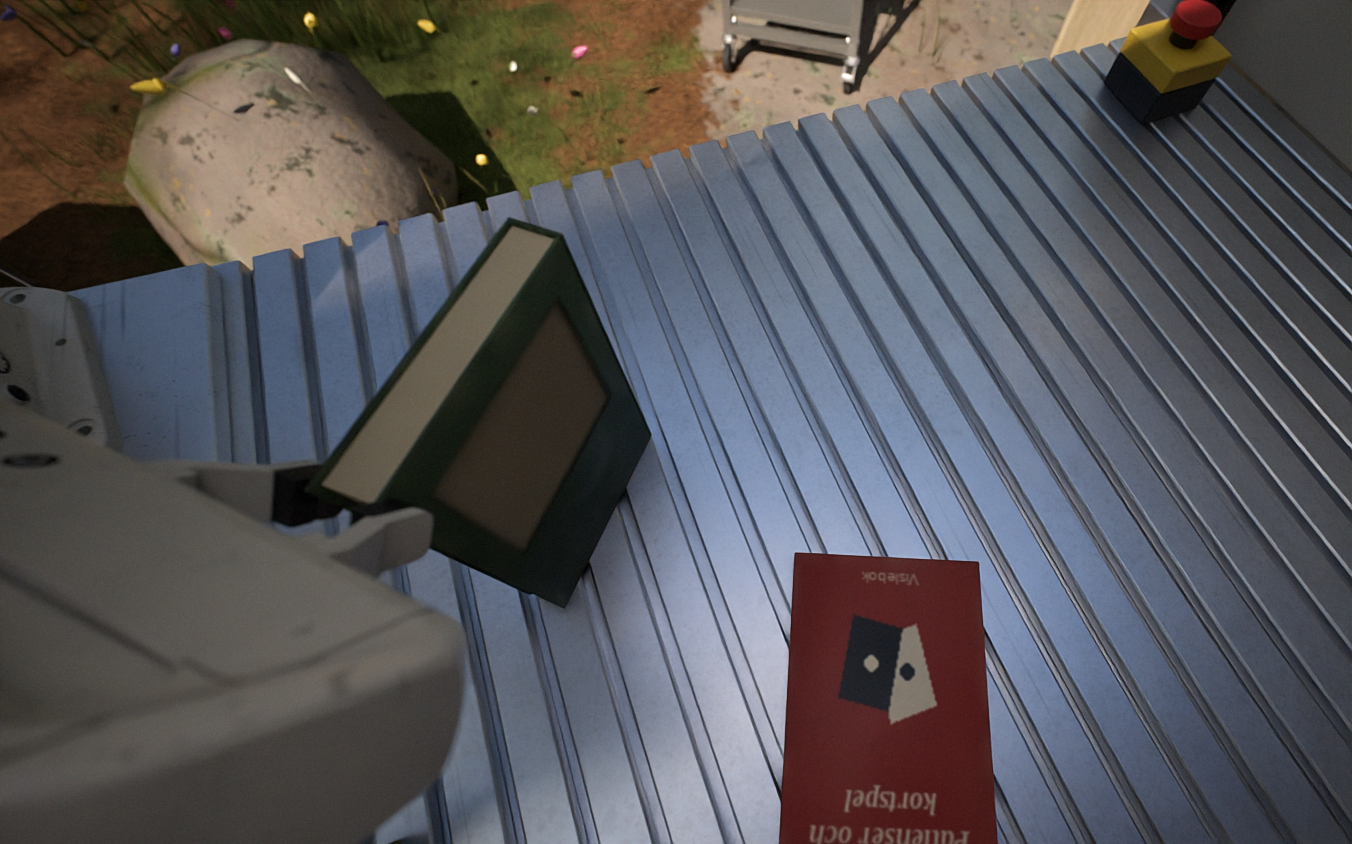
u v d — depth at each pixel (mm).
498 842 325
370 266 478
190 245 1288
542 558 324
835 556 386
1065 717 364
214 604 121
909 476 424
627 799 336
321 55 1418
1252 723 367
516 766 340
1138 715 367
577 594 381
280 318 455
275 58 1315
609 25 1951
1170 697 371
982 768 339
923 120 577
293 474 197
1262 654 384
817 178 539
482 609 375
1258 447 446
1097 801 346
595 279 484
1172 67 542
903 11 2051
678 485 427
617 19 1965
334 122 1271
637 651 369
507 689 356
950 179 546
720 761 346
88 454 161
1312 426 456
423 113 1696
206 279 450
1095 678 374
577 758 344
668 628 387
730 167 540
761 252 501
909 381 456
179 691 99
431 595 377
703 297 494
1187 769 355
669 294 479
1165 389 464
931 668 361
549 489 312
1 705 91
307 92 1293
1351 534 421
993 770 350
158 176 1248
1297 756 367
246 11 1718
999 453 436
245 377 433
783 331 470
